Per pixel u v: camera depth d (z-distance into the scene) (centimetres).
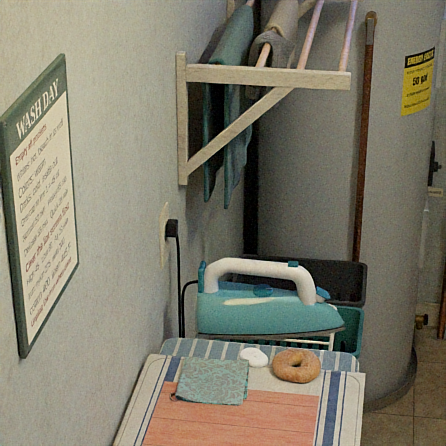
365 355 321.1
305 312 206.2
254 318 205.2
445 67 331.4
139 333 193.3
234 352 198.8
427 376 346.0
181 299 210.4
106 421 173.0
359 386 188.9
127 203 176.6
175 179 216.8
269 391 187.5
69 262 141.9
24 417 130.4
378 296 312.7
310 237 304.5
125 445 174.2
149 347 203.2
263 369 193.6
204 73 207.7
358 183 289.0
